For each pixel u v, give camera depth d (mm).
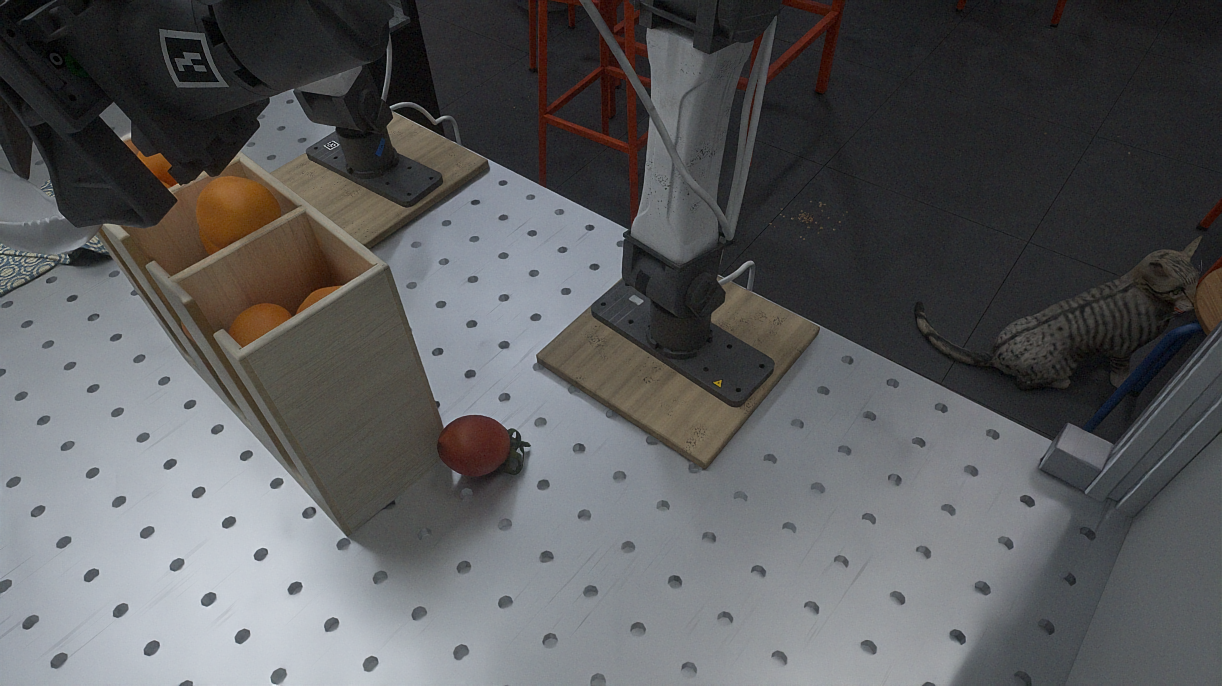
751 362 773
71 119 337
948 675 593
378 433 644
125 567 677
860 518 682
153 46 339
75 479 738
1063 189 2213
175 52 336
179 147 365
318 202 985
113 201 393
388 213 965
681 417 744
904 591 638
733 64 553
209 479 733
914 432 740
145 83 349
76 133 344
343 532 684
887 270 2023
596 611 635
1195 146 2321
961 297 1949
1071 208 2158
